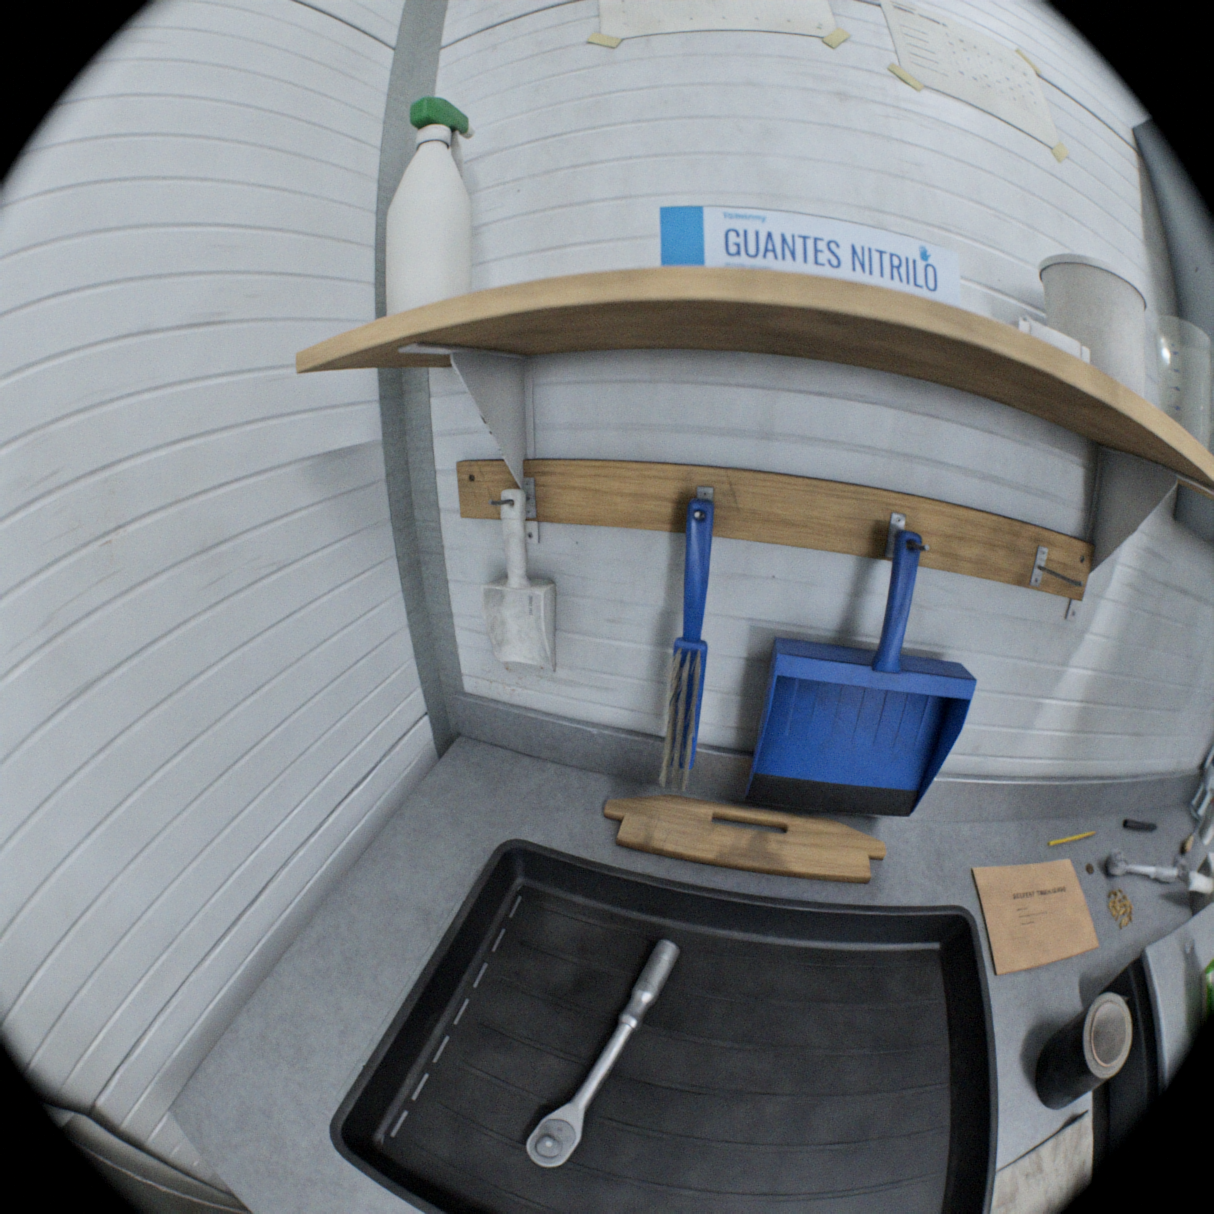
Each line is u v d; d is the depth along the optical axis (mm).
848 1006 310
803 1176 163
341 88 247
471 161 385
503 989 366
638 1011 329
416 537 622
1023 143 145
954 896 389
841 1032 288
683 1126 235
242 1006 290
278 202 264
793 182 306
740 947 401
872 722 459
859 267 224
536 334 323
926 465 376
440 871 499
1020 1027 194
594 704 635
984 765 462
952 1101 166
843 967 353
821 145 273
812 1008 321
